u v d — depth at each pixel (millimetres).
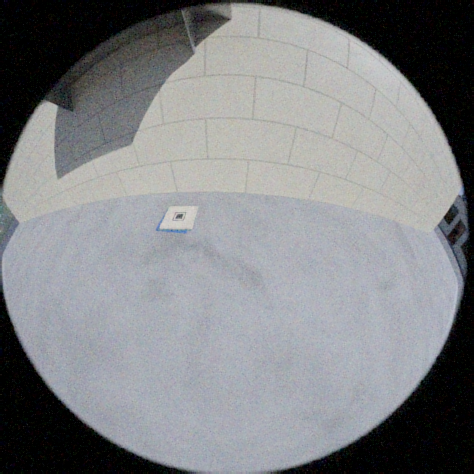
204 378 243
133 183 679
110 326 290
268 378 245
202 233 562
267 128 469
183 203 688
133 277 418
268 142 522
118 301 352
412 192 473
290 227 602
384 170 467
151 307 361
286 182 684
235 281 438
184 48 155
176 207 661
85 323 262
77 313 272
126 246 502
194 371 255
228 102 384
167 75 252
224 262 481
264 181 692
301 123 425
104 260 447
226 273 455
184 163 613
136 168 603
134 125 410
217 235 557
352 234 597
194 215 623
